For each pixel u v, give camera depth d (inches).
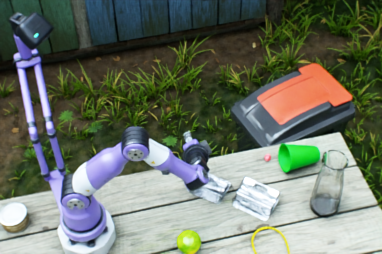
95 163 57.46
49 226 68.33
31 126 62.80
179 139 114.73
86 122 118.17
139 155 55.69
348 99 92.99
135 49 131.81
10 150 113.95
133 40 127.90
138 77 125.99
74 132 116.21
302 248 65.76
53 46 123.11
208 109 119.57
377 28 134.16
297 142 75.43
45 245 66.75
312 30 134.38
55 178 68.23
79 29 122.77
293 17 137.51
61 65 128.92
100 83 125.13
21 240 67.25
